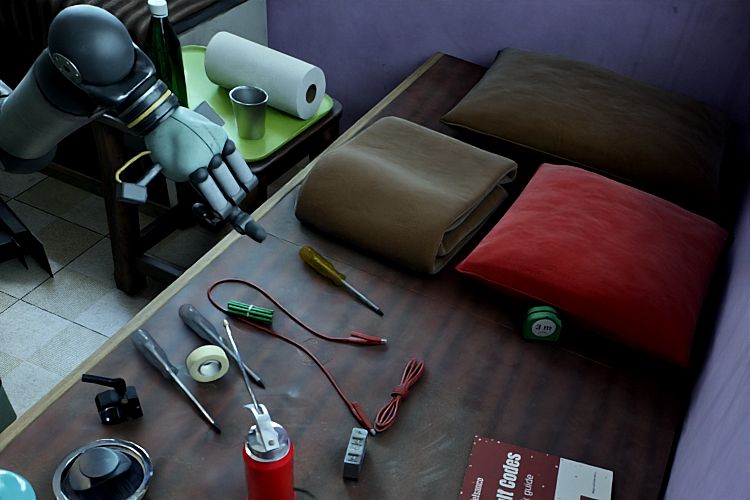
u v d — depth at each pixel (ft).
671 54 5.801
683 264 4.189
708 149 5.221
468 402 3.762
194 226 6.949
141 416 3.379
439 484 3.398
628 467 3.649
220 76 5.188
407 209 4.261
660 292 3.996
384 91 6.933
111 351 3.605
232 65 5.106
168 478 3.188
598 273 4.023
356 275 4.272
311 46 6.901
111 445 3.165
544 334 4.119
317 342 3.868
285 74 5.025
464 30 6.275
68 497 2.995
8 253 6.084
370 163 4.452
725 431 2.849
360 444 3.298
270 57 5.075
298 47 6.958
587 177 4.569
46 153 3.299
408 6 6.315
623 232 4.229
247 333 3.829
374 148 4.694
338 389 3.662
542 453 3.584
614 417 3.858
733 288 4.126
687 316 4.004
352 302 4.115
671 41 5.739
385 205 4.292
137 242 5.912
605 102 5.238
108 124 4.975
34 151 3.125
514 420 3.732
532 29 6.064
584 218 4.272
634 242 4.184
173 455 3.269
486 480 3.423
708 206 4.988
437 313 4.169
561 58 5.594
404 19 6.403
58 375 5.550
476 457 3.502
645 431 3.828
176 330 3.763
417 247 4.210
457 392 3.795
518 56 5.594
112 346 3.620
